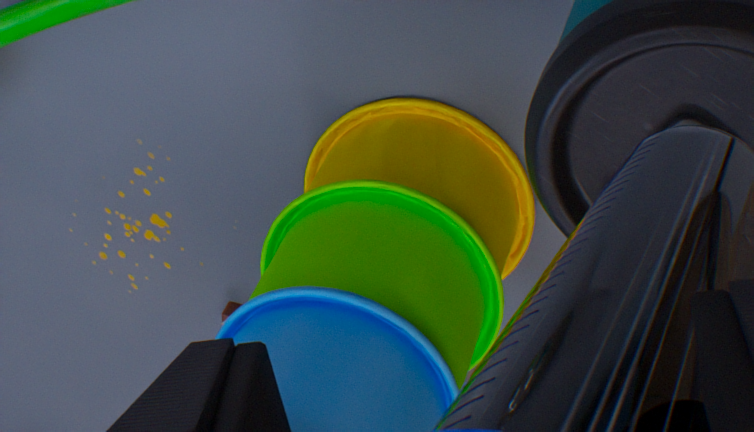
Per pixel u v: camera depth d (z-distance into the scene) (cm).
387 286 40.8
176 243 59.9
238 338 40.7
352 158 48.6
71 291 64.4
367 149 48.8
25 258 64.6
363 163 47.7
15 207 63.1
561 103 29.6
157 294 62.0
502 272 52.5
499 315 45.6
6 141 61.1
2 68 59.0
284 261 43.5
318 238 43.6
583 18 31.3
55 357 67.4
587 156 30.9
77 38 56.3
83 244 62.4
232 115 54.9
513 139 50.0
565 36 31.9
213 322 61.4
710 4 27.7
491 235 46.9
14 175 62.0
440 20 48.7
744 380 5.7
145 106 56.6
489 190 48.2
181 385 6.8
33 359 68.2
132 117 57.3
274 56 52.6
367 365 37.7
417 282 41.6
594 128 30.4
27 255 64.4
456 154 48.5
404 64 50.3
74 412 68.9
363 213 44.4
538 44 47.6
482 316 45.1
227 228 58.2
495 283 45.0
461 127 50.2
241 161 56.0
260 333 39.6
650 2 28.5
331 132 52.4
